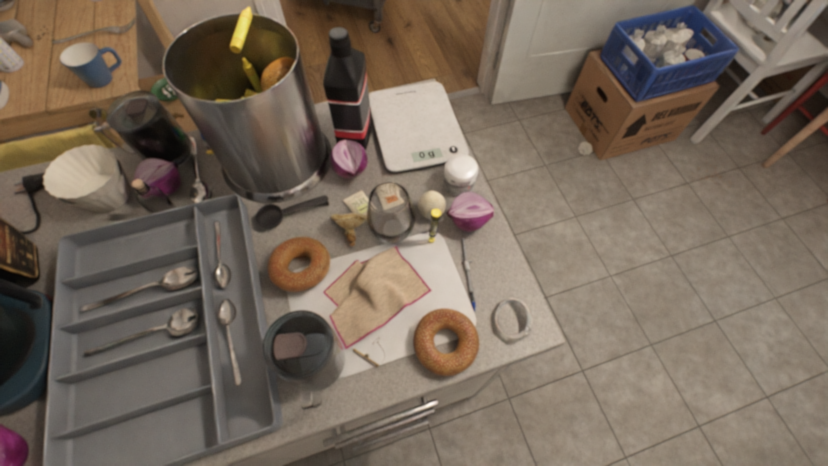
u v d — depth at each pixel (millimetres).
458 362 623
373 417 943
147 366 632
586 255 1762
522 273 730
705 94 1803
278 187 757
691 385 1525
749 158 2045
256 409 609
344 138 807
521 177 1944
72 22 1031
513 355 662
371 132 870
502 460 1390
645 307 1661
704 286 1713
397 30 2411
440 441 1410
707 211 1889
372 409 618
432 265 727
